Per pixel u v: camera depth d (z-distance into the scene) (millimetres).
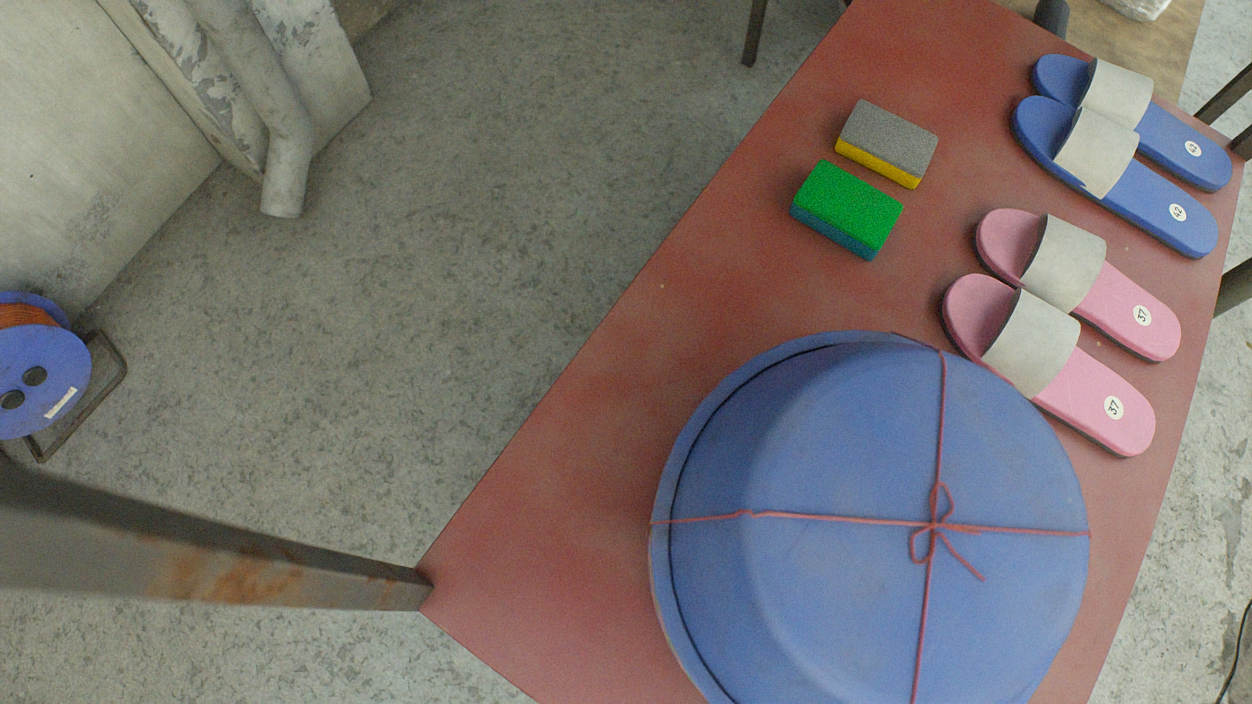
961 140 706
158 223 1273
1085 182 664
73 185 1050
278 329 1193
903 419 400
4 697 937
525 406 1138
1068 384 578
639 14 1483
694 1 1501
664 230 1262
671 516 471
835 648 352
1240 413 1118
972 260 648
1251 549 1020
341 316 1202
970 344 593
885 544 373
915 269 643
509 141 1343
